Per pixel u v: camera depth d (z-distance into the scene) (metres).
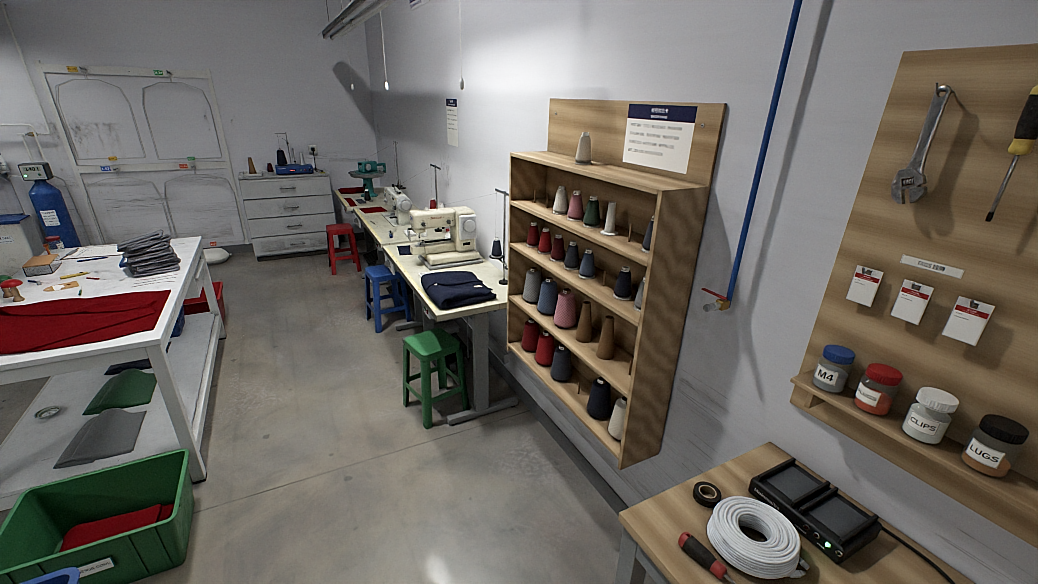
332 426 2.541
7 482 1.855
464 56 2.721
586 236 1.572
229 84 4.585
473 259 2.848
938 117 0.810
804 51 1.037
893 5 0.881
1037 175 0.741
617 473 2.004
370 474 2.229
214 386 2.853
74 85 4.082
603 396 1.770
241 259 4.992
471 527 1.970
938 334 0.891
